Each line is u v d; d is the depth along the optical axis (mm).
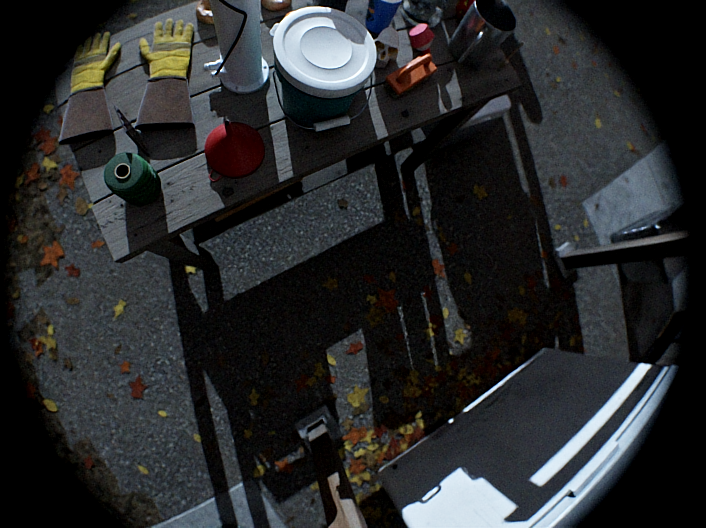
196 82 709
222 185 700
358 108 789
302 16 570
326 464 1046
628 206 2059
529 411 1300
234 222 1239
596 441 946
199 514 1290
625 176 2087
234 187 706
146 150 662
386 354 1561
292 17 564
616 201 2031
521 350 1727
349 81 574
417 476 1284
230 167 681
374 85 809
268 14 765
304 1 791
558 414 1183
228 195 701
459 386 1628
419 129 1456
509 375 1646
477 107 1042
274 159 731
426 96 837
